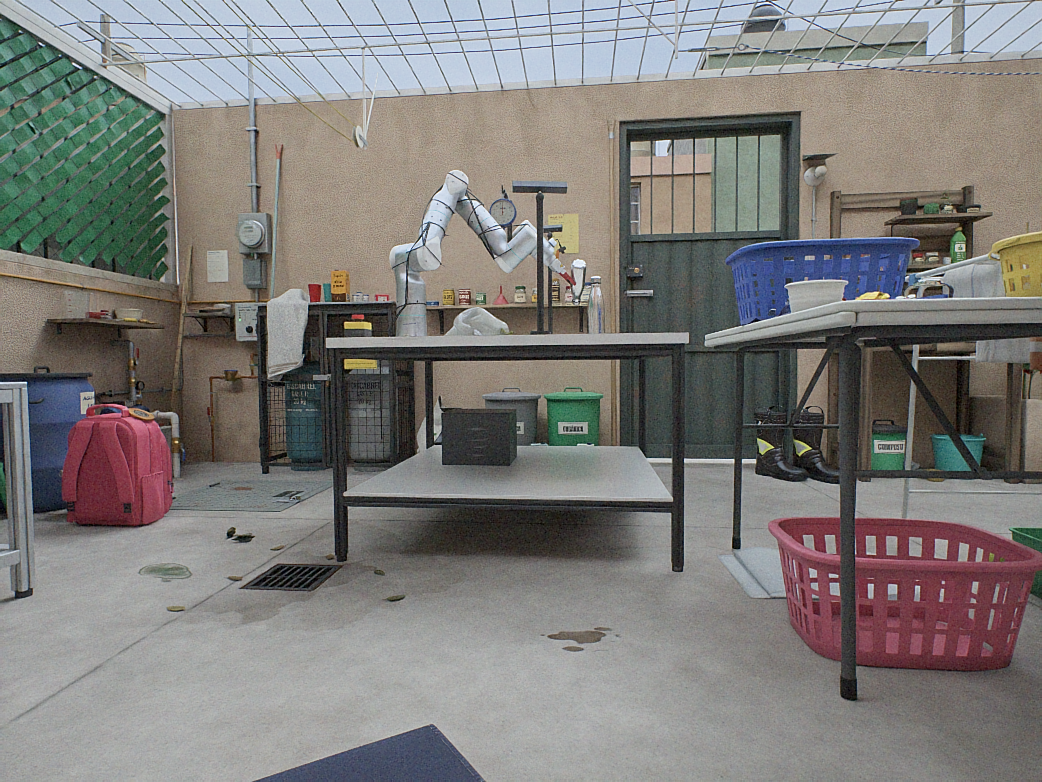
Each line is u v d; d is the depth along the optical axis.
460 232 3.819
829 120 3.548
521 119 3.745
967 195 3.440
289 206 3.935
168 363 3.945
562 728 1.036
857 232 3.559
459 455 2.444
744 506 2.651
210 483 3.295
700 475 3.407
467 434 2.436
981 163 3.469
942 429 3.557
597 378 3.766
